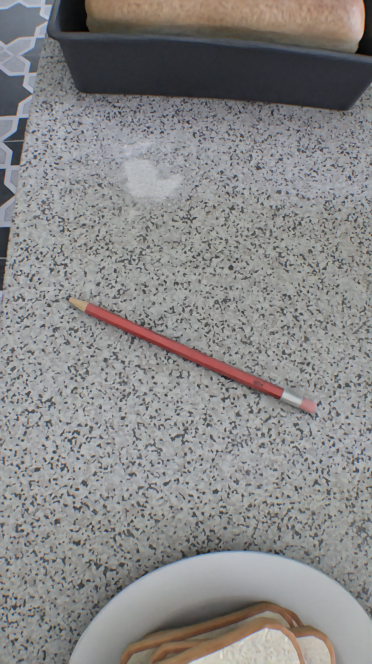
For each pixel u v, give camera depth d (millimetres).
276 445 310
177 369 323
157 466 299
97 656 239
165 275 346
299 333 338
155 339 322
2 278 1302
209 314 338
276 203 376
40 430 301
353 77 371
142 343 327
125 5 326
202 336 332
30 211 356
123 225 357
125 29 349
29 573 269
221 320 337
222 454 305
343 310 348
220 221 365
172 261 350
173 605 255
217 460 303
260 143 396
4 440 297
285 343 335
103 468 296
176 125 396
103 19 337
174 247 354
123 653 231
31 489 287
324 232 370
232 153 390
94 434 303
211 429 310
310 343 336
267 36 356
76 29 393
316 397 323
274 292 348
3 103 1527
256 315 341
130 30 350
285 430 314
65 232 352
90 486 291
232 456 305
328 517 295
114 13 331
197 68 370
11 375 312
